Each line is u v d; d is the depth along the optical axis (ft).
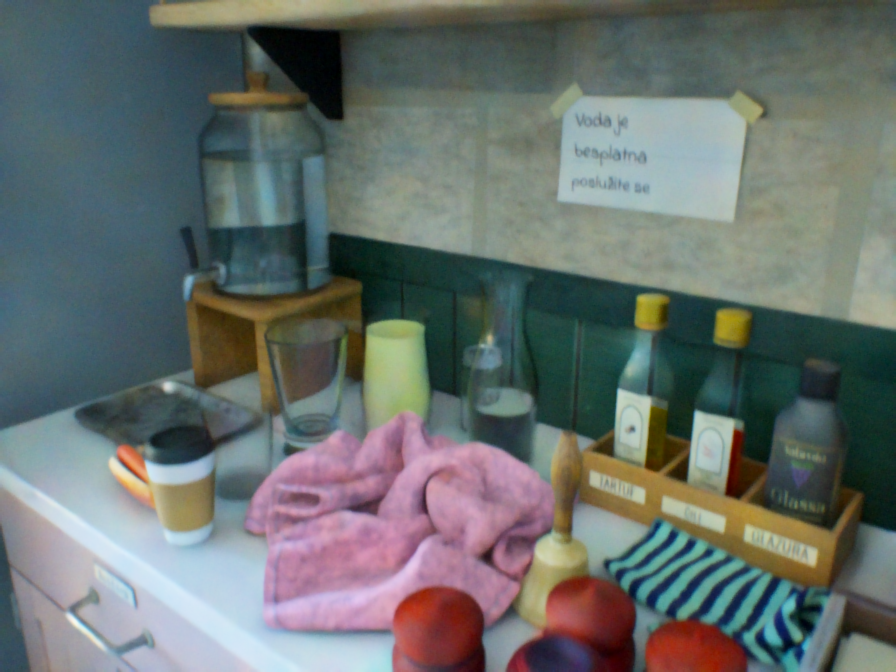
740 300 2.715
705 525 2.429
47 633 3.372
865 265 2.433
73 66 3.341
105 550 2.536
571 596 1.867
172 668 2.590
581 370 3.194
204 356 3.672
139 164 3.663
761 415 2.762
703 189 2.683
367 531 2.280
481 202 3.319
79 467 2.969
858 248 2.443
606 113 2.839
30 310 3.403
